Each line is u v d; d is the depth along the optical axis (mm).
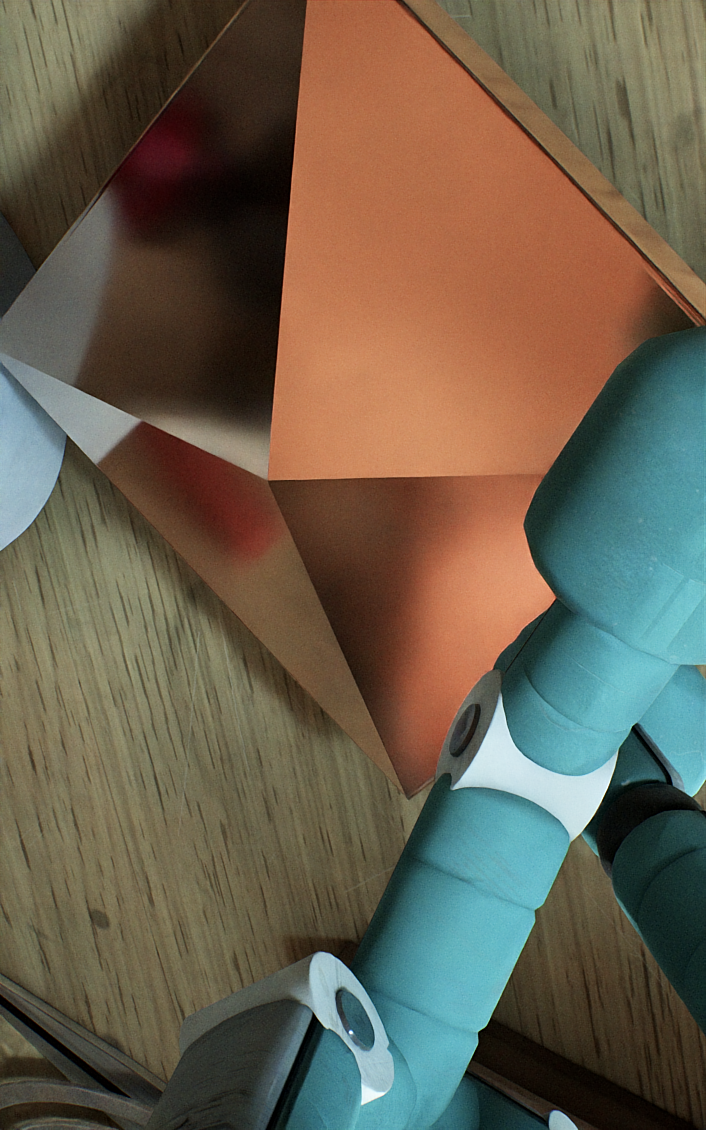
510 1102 216
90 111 394
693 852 223
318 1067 175
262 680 440
